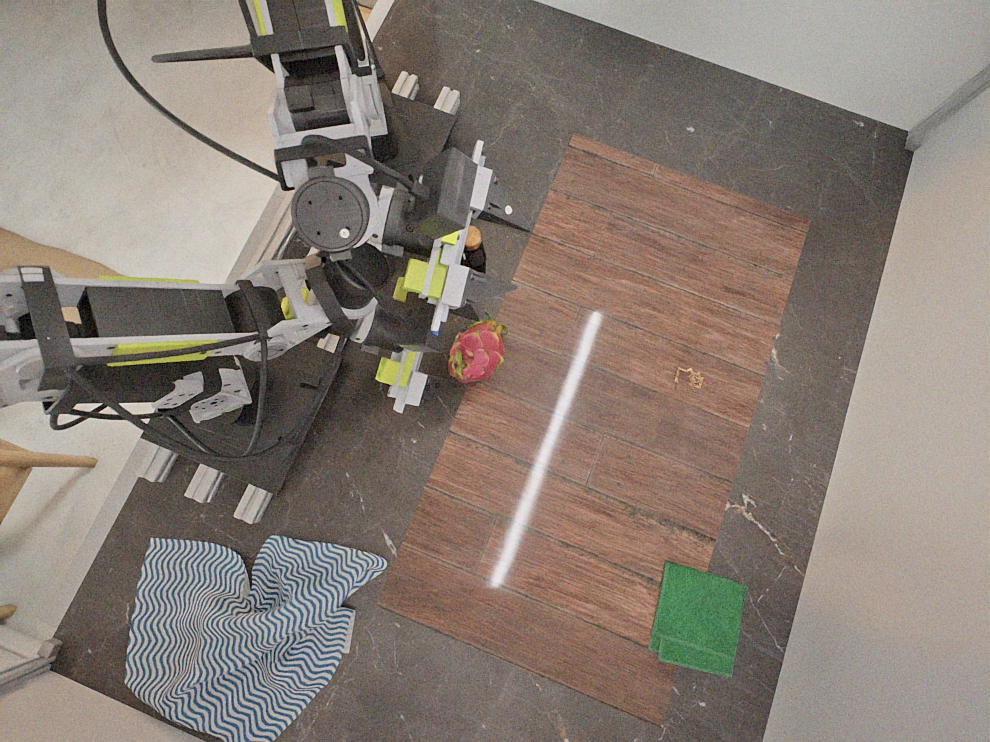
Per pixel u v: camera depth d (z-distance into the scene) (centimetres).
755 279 88.1
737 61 94.9
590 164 92.0
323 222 43.0
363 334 62.2
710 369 84.7
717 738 73.8
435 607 76.5
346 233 43.5
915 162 92.3
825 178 92.6
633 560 78.4
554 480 80.6
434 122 89.2
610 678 75.0
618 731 73.7
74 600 75.9
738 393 84.0
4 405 46.4
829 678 66.5
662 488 80.7
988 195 72.0
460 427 82.0
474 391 83.2
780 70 93.4
